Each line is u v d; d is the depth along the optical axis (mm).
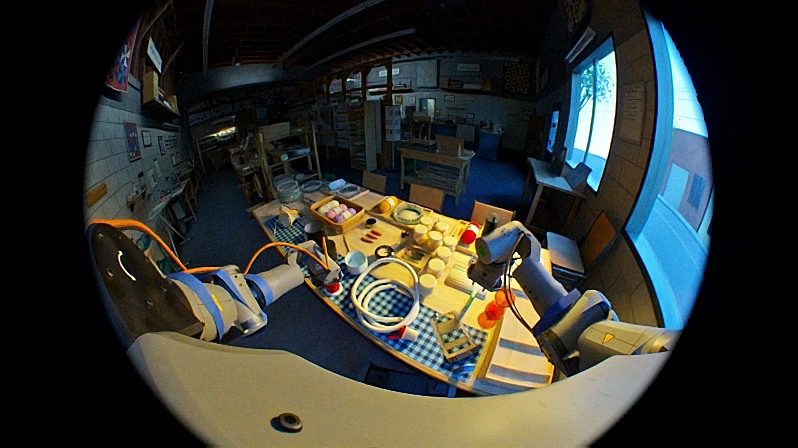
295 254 391
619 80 455
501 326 452
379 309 617
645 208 370
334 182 1540
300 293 1353
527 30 3139
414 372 817
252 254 1686
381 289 691
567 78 1781
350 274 772
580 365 74
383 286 698
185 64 2066
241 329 162
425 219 1007
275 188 2259
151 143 977
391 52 7593
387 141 4110
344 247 935
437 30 4869
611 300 422
